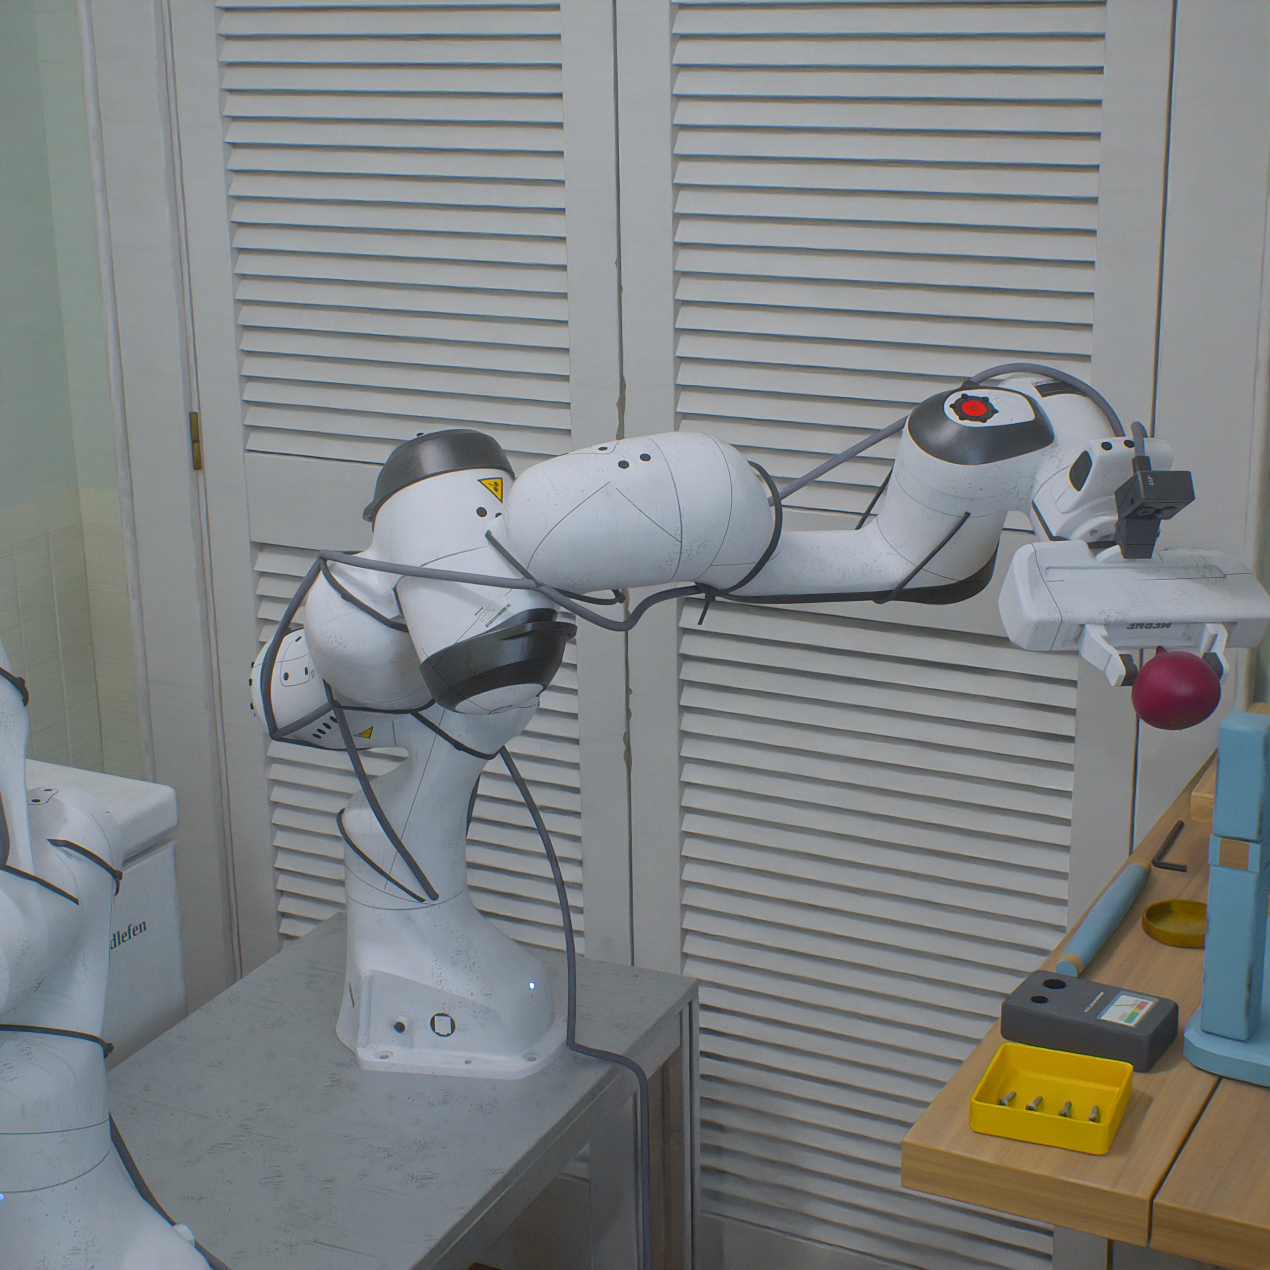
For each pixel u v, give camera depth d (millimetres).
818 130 2226
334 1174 1815
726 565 1637
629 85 2287
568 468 1588
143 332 2651
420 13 2401
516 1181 1838
